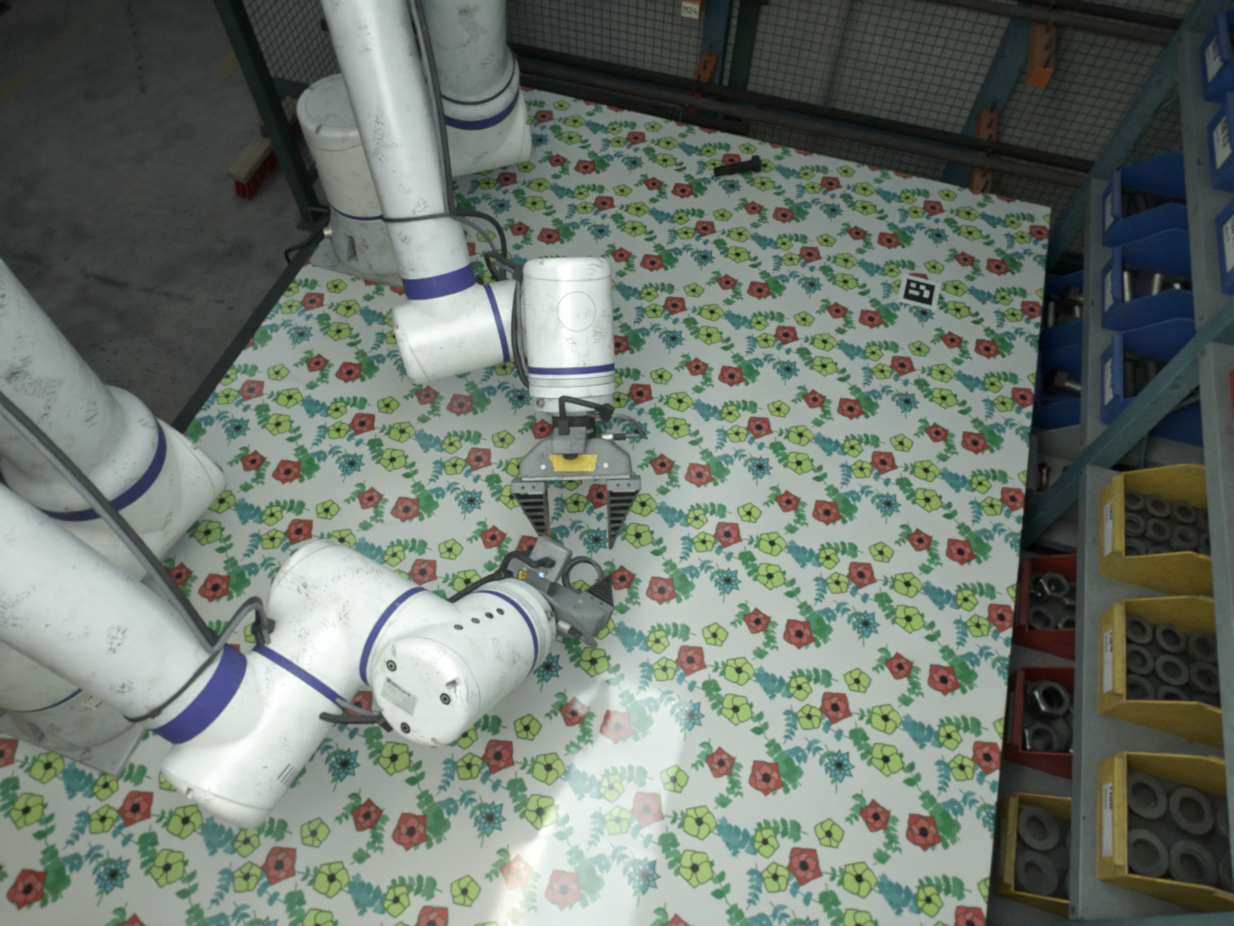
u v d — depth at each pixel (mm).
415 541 1244
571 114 1755
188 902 996
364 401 1371
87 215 2687
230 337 2443
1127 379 1396
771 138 2524
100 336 2436
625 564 1231
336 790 1063
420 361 993
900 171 2486
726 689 1139
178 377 2366
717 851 1035
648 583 1216
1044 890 1279
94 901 995
